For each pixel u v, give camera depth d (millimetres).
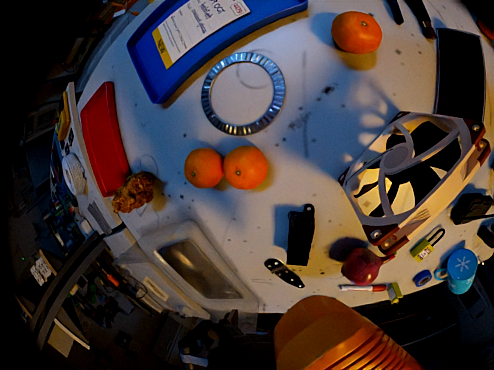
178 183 256
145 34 90
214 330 131
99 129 186
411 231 98
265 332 1834
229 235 310
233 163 178
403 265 314
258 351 65
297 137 199
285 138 201
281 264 338
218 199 266
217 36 119
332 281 362
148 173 236
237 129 196
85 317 1053
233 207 272
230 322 141
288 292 407
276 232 292
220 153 220
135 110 177
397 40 94
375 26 70
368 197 234
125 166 229
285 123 190
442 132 99
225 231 305
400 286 365
